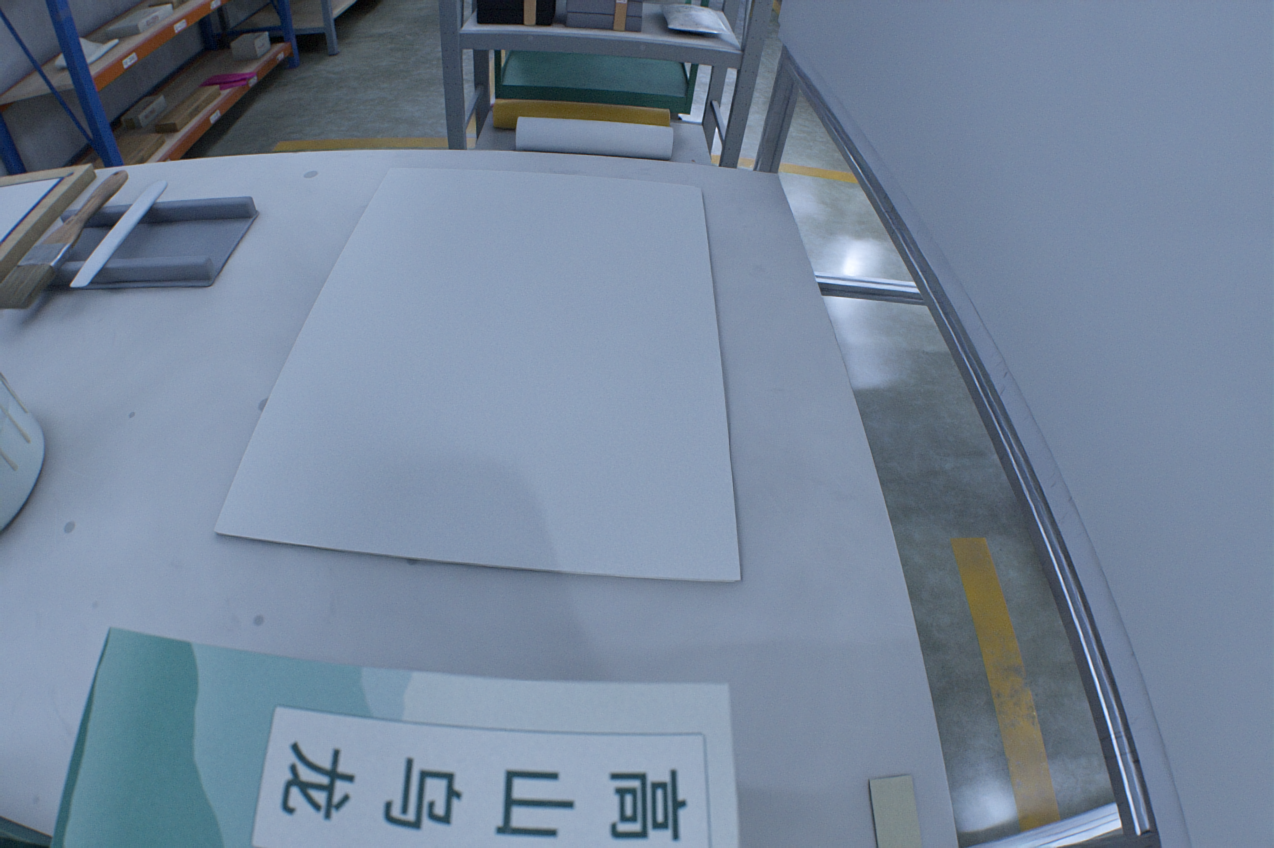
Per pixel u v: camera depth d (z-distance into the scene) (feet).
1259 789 0.668
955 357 1.856
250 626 0.951
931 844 0.838
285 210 1.699
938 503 4.452
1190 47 0.829
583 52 5.070
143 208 1.527
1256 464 0.783
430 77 8.359
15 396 0.999
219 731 0.401
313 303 1.454
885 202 2.354
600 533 1.131
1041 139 1.325
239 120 7.311
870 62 2.229
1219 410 0.867
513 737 0.437
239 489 1.093
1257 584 0.760
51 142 5.282
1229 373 0.844
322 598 1.005
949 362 5.471
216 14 8.077
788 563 1.149
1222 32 0.747
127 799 0.351
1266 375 0.764
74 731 0.769
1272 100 0.679
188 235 1.579
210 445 1.165
